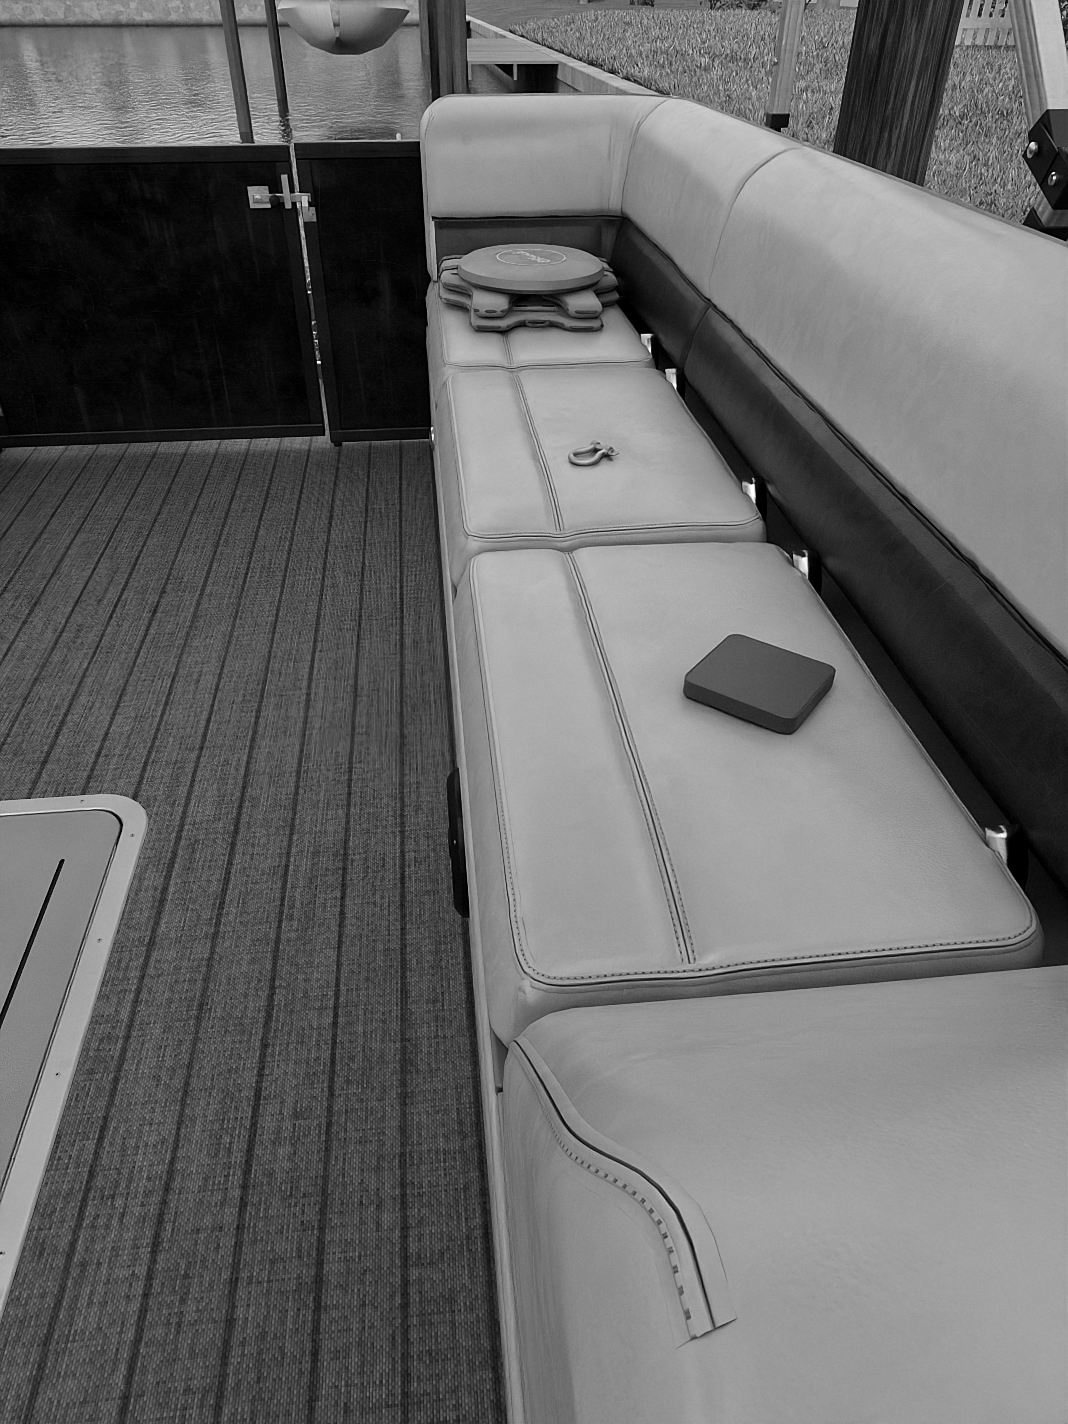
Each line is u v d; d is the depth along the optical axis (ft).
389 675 5.296
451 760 4.715
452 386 4.839
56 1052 3.406
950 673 2.544
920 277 2.947
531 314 5.510
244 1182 3.049
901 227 3.199
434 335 5.790
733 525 3.613
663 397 4.637
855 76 6.839
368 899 3.996
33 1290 2.796
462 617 3.216
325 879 4.085
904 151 6.916
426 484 7.332
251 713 5.018
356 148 6.655
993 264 2.728
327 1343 2.688
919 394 2.815
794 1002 1.494
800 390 3.657
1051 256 2.618
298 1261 2.860
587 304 5.386
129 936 3.839
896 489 2.974
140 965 3.725
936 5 6.405
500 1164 2.101
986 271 2.724
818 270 3.544
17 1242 2.890
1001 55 30.280
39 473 7.490
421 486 7.302
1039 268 2.592
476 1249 2.888
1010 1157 0.700
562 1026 1.505
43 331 7.160
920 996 1.447
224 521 6.820
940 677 2.583
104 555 6.411
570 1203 0.799
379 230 6.987
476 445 4.115
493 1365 2.645
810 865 2.143
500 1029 2.048
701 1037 1.142
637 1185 0.742
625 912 2.051
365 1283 2.812
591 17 73.368
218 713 5.018
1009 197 15.416
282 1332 2.709
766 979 1.986
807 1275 0.620
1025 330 2.459
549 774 2.384
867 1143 0.725
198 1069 3.367
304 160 6.668
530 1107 1.171
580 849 2.181
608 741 2.483
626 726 2.563
